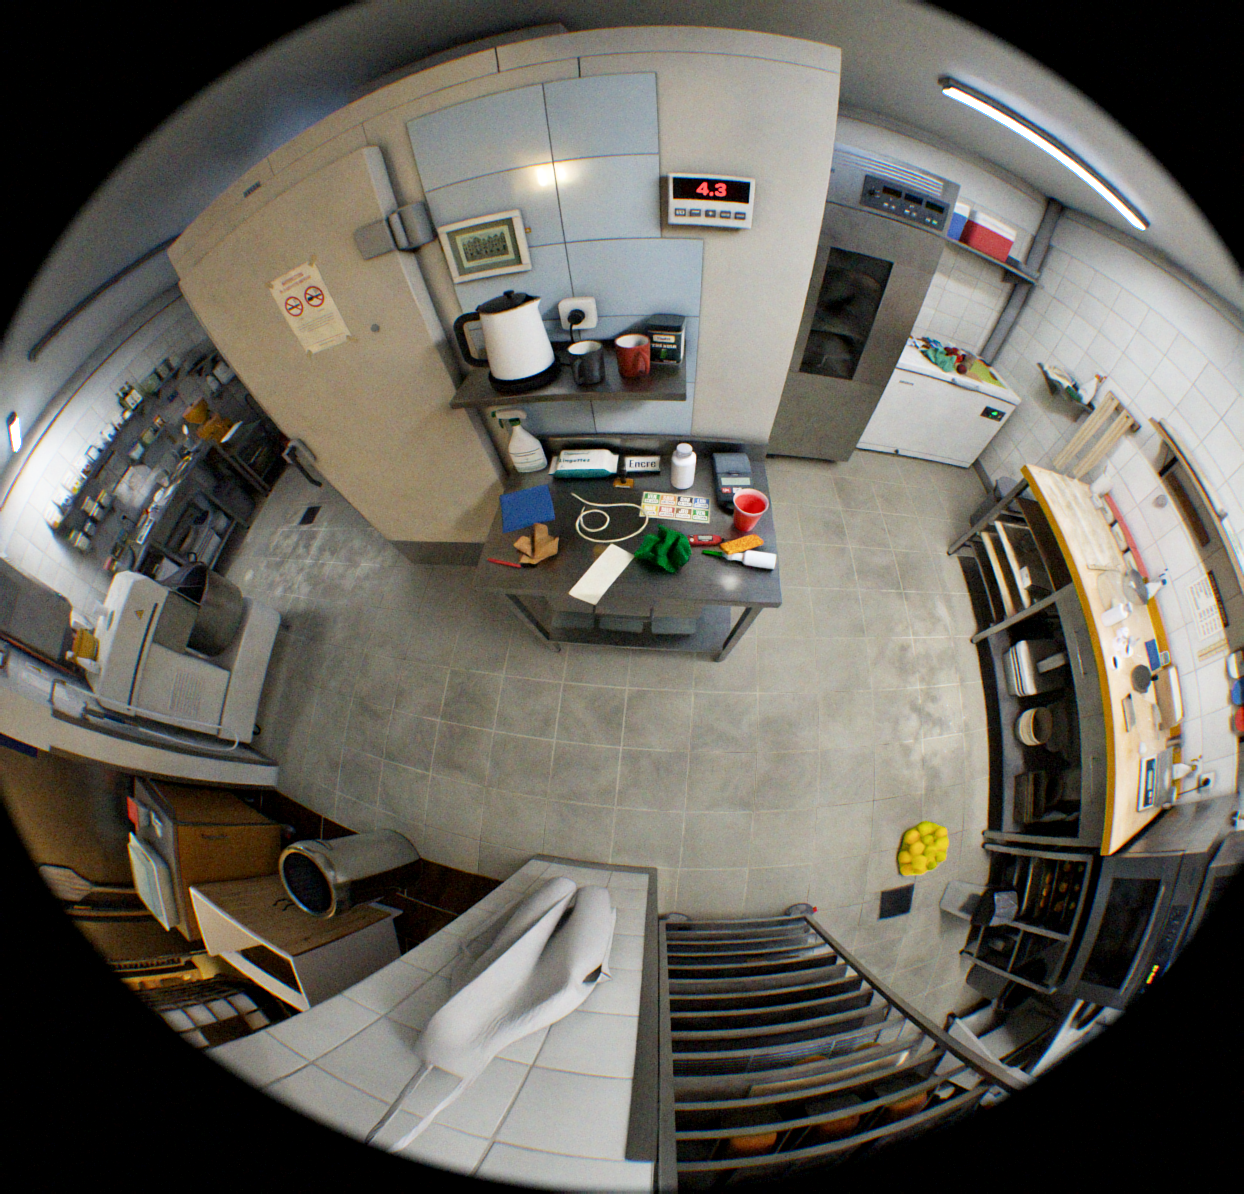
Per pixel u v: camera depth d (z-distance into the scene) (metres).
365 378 0.866
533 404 1.081
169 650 0.951
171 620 0.978
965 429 2.000
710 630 1.602
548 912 0.631
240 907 0.487
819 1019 0.338
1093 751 0.669
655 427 1.149
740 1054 0.257
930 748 1.442
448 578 2.038
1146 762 0.434
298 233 0.385
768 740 1.558
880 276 1.329
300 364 0.768
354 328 0.699
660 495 1.148
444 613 1.930
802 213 0.486
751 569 1.013
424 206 0.469
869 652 1.729
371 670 1.767
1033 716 1.207
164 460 1.585
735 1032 0.347
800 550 2.042
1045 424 1.508
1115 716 0.609
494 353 0.715
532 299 0.670
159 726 0.827
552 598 1.058
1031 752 1.179
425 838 1.330
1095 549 0.951
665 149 0.388
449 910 1.133
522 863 1.296
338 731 1.583
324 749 1.523
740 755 1.533
